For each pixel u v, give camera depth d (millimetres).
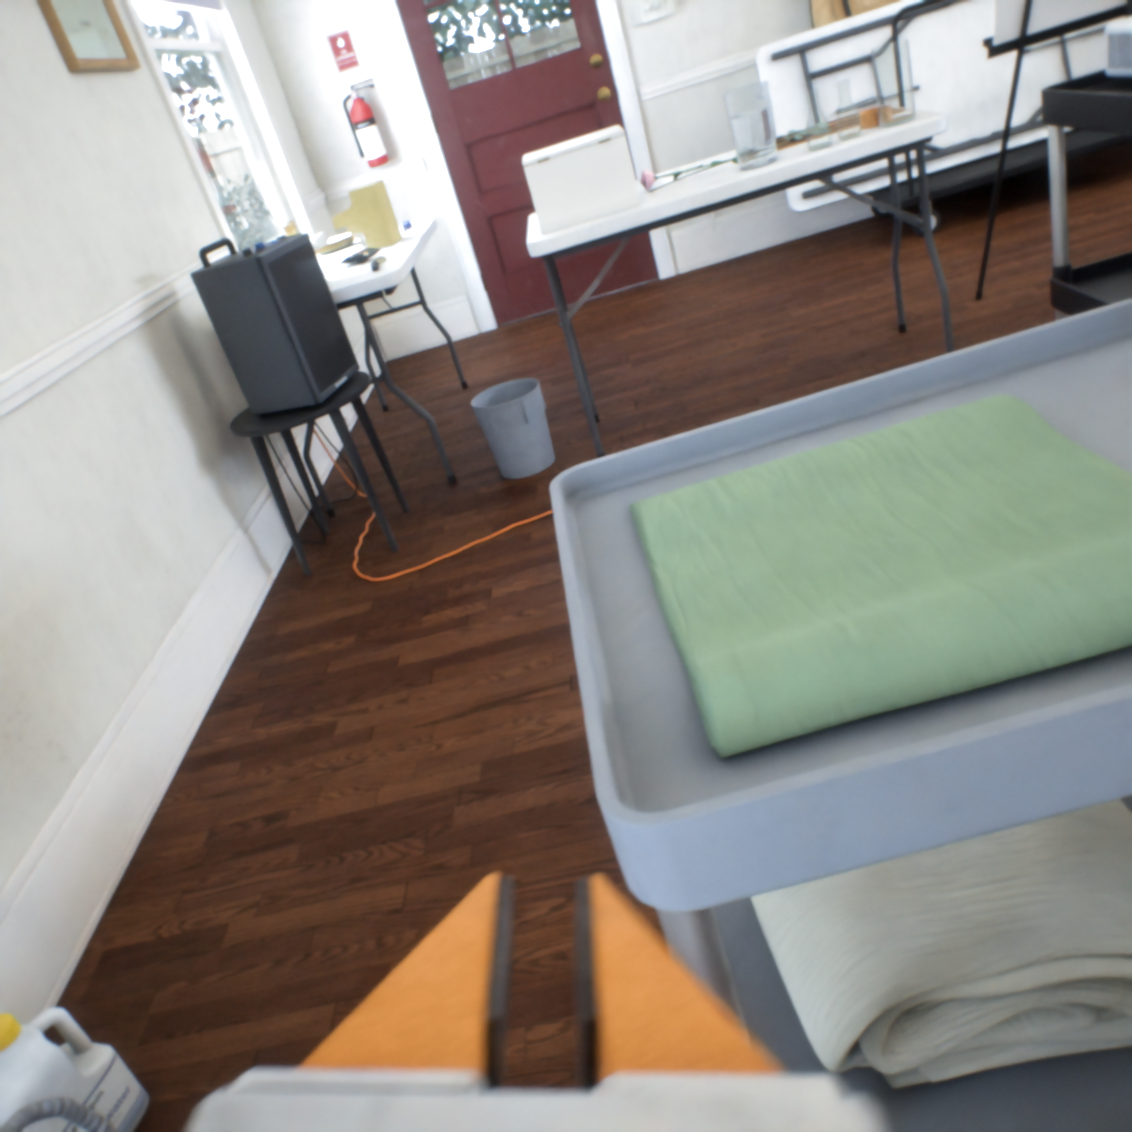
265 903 1777
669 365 3853
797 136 3023
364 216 3599
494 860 1703
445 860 1739
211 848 1967
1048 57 4376
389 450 3935
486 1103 84
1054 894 660
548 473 3221
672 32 4658
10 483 1966
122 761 2074
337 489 3697
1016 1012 611
